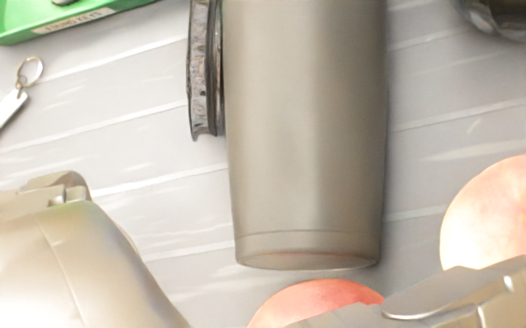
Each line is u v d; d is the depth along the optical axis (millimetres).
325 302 316
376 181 350
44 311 127
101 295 131
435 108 395
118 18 530
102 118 506
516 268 160
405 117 401
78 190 215
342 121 340
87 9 512
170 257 443
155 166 471
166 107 482
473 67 392
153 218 458
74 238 149
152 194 465
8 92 559
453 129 386
